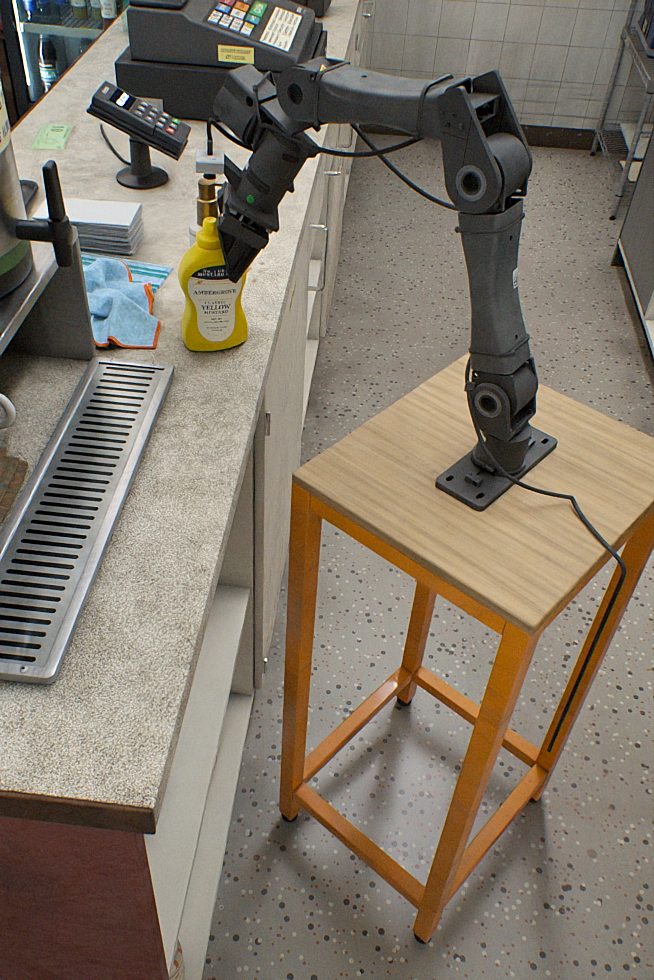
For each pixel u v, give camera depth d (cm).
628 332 318.2
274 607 193.5
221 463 111.1
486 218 96.1
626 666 208.9
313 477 114.1
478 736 115.2
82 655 88.6
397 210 383.9
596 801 183.2
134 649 89.4
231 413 118.7
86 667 87.6
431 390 129.3
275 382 144.9
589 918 165.8
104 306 130.6
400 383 289.5
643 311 306.2
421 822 178.1
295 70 101.6
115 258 147.5
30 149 179.3
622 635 215.7
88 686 85.9
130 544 100.1
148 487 107.2
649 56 365.4
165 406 119.2
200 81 188.6
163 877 121.8
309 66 102.3
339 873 169.8
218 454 112.3
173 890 120.5
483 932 163.0
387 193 396.1
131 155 167.5
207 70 187.2
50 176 92.8
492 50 415.6
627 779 187.2
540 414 126.1
